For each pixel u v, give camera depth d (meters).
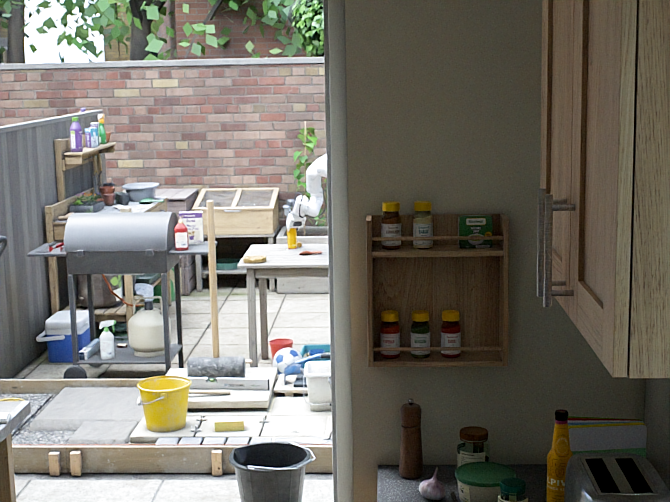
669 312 1.335
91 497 4.759
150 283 8.116
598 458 2.053
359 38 2.403
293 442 5.049
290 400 5.677
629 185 1.311
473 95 2.415
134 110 9.295
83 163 7.887
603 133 1.432
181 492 4.800
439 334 2.505
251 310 6.273
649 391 2.464
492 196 2.452
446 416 2.545
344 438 2.692
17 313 6.634
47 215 7.128
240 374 5.783
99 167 8.192
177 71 9.219
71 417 5.553
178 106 9.270
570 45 1.630
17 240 6.650
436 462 2.566
